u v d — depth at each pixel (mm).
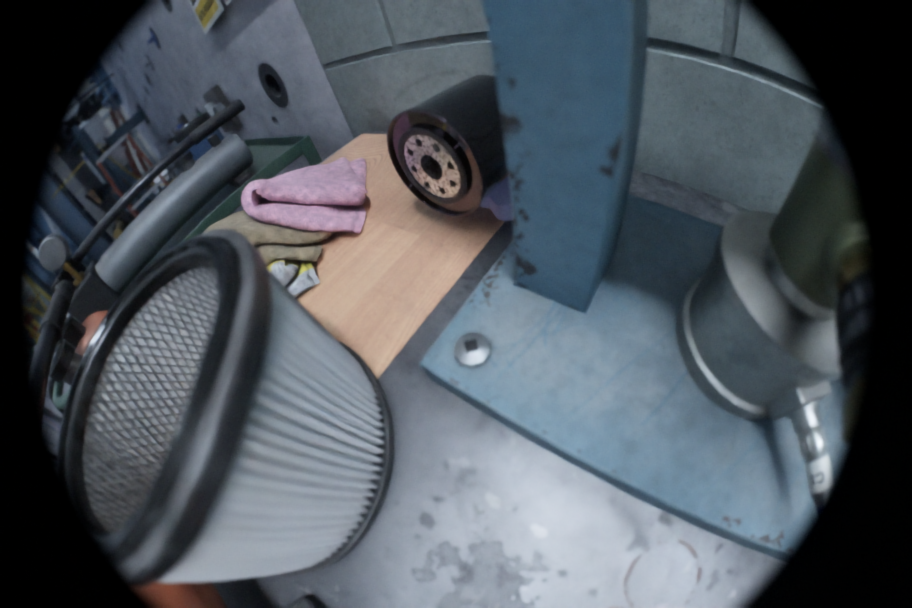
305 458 104
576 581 114
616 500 135
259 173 494
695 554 101
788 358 76
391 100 428
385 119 471
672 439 125
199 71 694
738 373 107
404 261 277
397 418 194
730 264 103
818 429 71
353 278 280
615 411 142
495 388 166
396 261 280
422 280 258
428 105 199
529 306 192
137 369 143
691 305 146
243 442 76
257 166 596
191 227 511
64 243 267
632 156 129
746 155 191
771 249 94
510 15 75
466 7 247
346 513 131
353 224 313
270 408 95
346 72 423
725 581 84
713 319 118
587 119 91
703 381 129
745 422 114
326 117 556
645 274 185
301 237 298
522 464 160
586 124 93
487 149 206
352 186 316
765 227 107
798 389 81
